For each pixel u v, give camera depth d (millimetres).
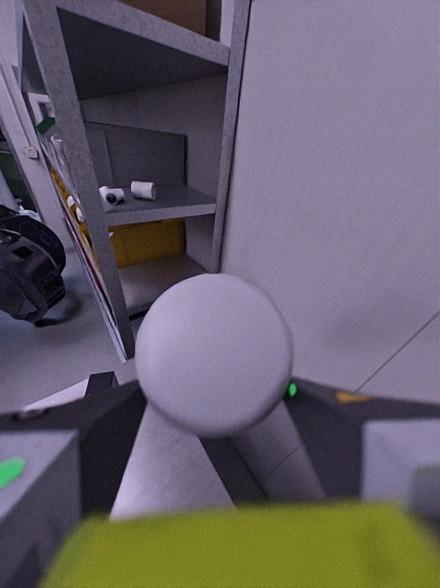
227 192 593
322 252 421
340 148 343
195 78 544
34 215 3504
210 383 76
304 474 704
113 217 449
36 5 260
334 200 374
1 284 1317
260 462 957
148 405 475
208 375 77
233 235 629
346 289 404
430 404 59
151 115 809
